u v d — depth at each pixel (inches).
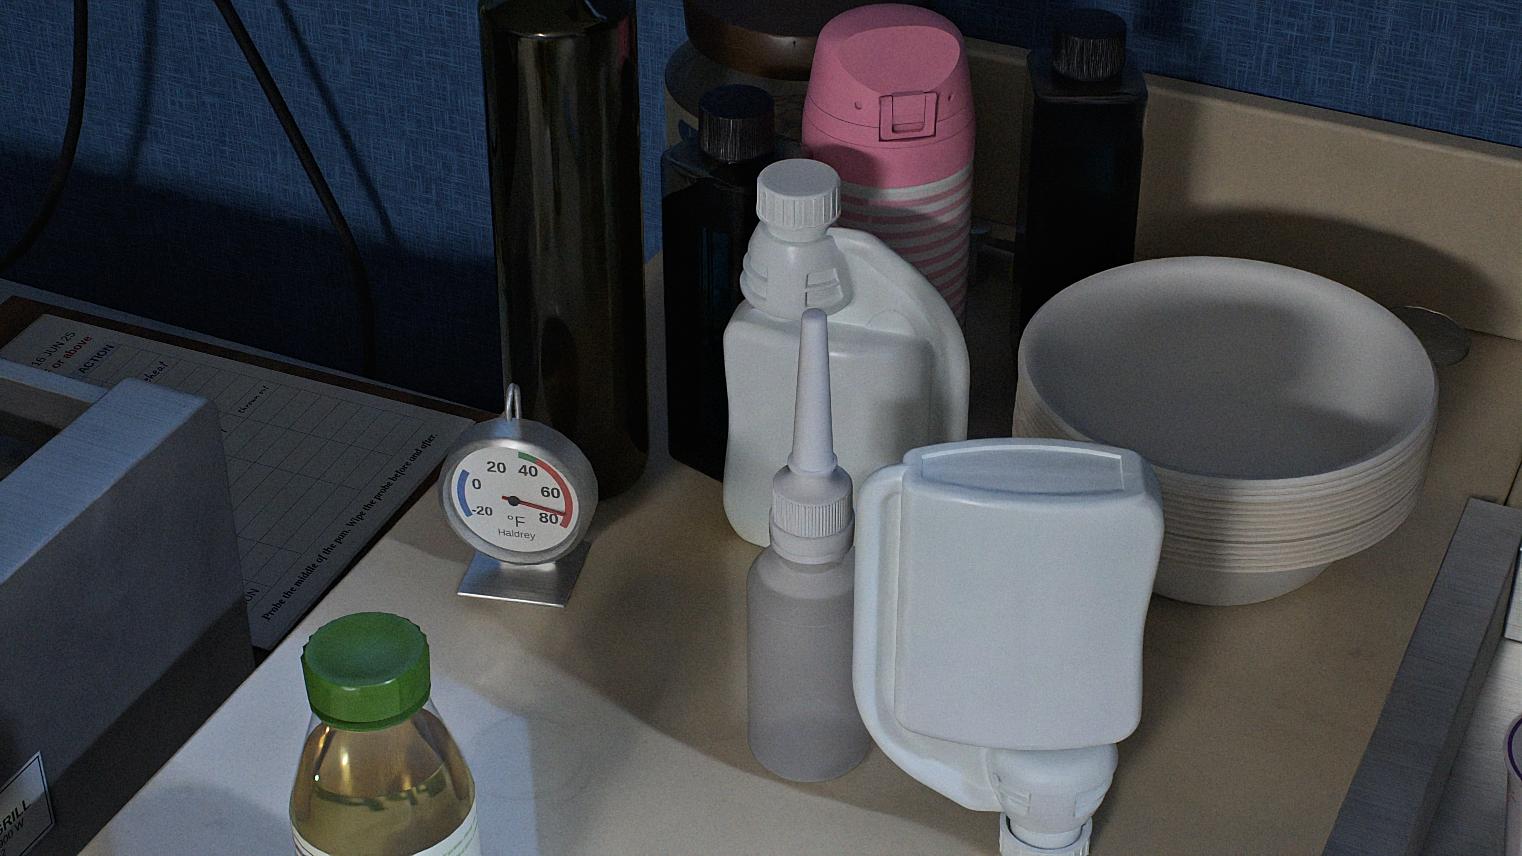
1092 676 33.78
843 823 36.96
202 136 59.29
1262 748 38.23
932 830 36.84
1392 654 39.97
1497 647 42.87
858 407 40.01
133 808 37.23
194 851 36.52
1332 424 41.86
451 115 55.84
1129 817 37.05
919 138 40.53
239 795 37.44
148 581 42.57
